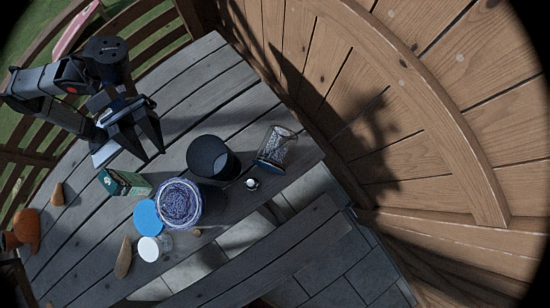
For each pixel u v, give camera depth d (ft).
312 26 1.658
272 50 2.752
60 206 1.833
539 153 0.475
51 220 1.868
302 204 4.269
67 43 4.961
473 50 0.609
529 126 0.492
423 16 0.744
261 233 4.175
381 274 3.911
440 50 0.795
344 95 2.032
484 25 0.476
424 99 1.023
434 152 1.318
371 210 3.034
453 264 1.685
